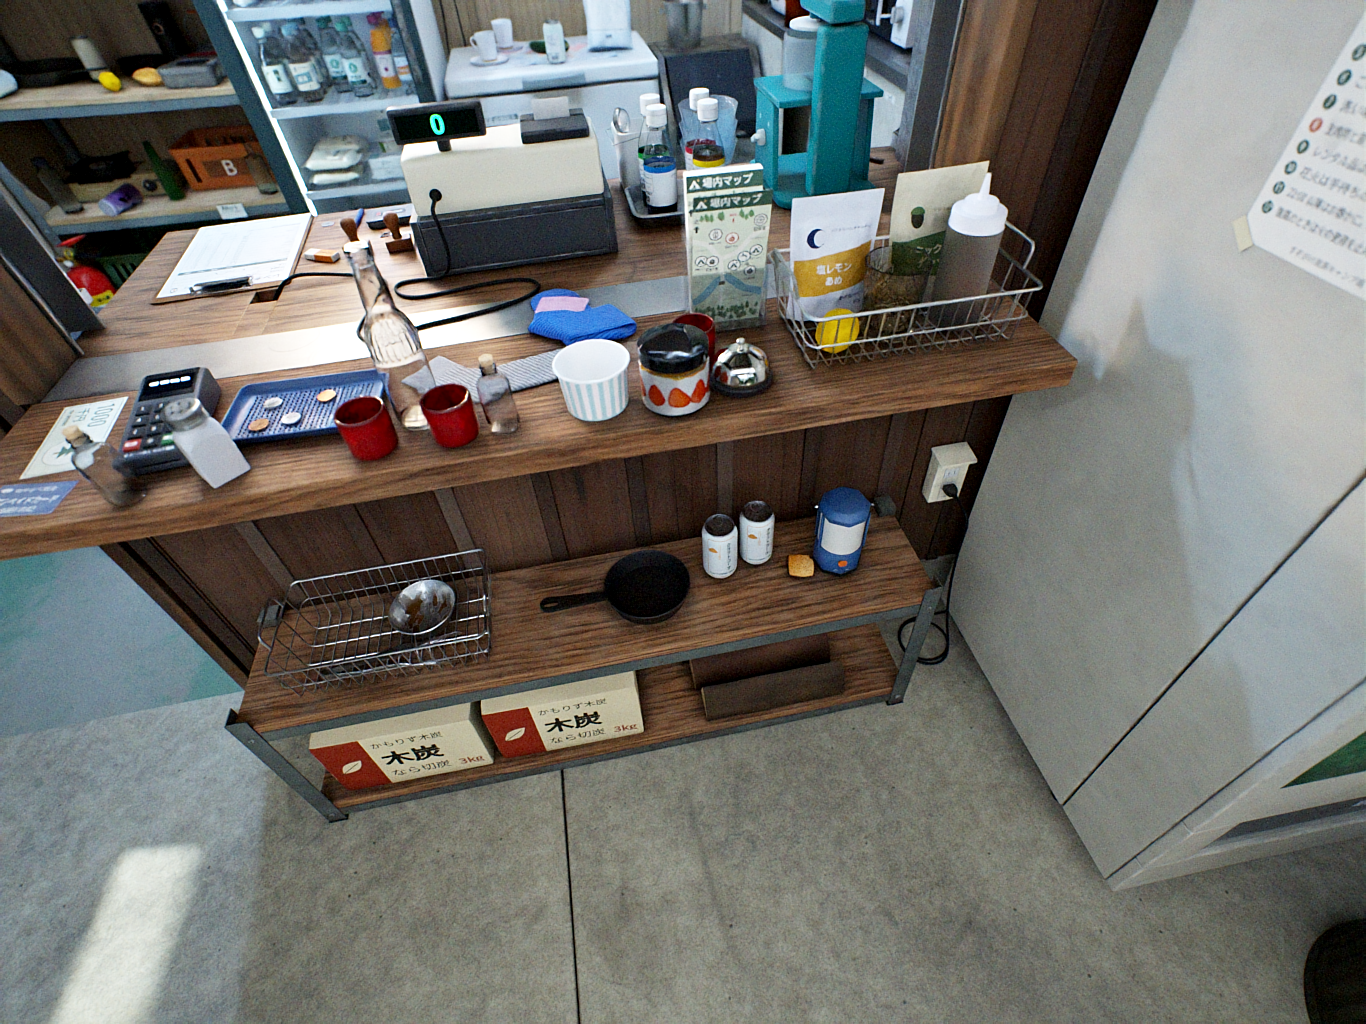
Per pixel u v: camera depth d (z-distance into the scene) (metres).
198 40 2.569
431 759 1.347
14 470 0.838
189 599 1.261
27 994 1.227
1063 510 1.138
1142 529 0.973
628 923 1.250
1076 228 1.001
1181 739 0.969
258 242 1.292
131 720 1.593
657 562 1.324
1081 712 1.181
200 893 1.322
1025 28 0.857
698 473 1.302
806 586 1.282
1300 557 0.757
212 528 1.166
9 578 1.929
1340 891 1.242
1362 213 0.648
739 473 1.323
